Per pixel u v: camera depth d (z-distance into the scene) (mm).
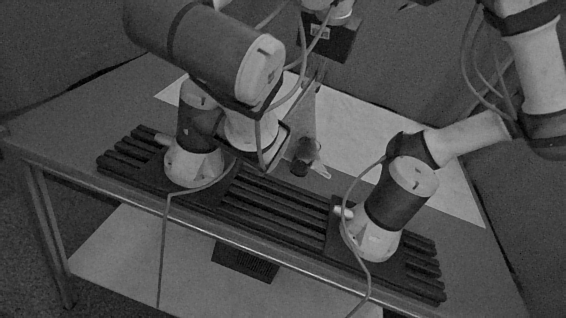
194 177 608
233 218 620
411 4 686
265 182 709
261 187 708
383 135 1147
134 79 946
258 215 633
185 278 1169
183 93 523
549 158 448
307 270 667
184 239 1292
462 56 557
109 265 1123
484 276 741
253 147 479
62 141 676
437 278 693
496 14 404
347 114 1193
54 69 754
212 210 599
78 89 830
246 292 1197
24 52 663
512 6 367
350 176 891
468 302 667
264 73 298
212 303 1128
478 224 894
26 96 713
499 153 1012
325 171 860
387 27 1179
